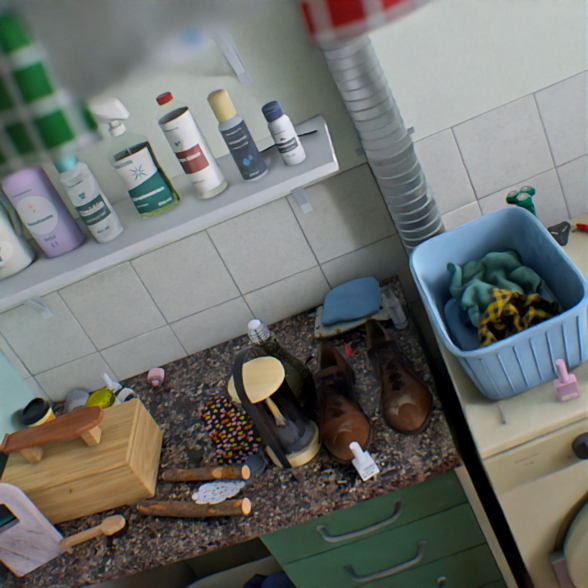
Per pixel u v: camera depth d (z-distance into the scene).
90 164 1.700
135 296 1.852
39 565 1.459
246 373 1.433
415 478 1.325
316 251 1.832
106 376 1.870
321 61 1.638
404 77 1.665
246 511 1.373
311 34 0.487
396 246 1.842
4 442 1.554
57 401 1.975
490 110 1.713
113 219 1.557
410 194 1.667
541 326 1.231
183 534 1.401
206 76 1.634
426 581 1.521
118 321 1.879
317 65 1.641
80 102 0.244
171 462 1.599
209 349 1.917
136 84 1.631
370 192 1.776
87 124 0.489
